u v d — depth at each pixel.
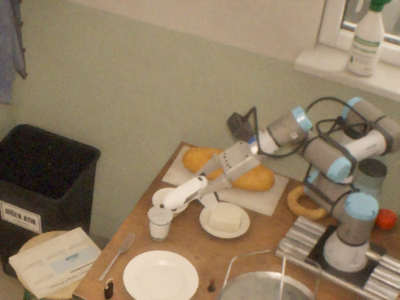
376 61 2.213
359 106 2.111
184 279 2.323
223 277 2.337
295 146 2.034
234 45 2.460
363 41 2.172
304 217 2.477
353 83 2.247
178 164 2.667
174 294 2.292
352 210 2.157
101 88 2.846
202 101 2.662
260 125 2.607
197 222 2.488
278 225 2.472
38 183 3.266
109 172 3.104
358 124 2.063
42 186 3.265
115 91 2.823
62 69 2.879
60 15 2.722
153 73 2.688
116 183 3.125
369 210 2.152
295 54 2.373
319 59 2.304
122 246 2.427
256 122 1.950
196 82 2.624
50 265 2.747
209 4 2.409
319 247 2.344
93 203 3.268
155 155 2.927
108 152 3.037
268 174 2.528
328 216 2.494
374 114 2.084
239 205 2.533
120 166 3.053
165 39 2.573
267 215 2.502
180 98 2.700
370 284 2.260
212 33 2.471
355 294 2.282
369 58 2.199
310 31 2.298
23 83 3.022
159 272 2.348
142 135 2.895
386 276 2.280
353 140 2.140
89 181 3.018
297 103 2.481
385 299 2.226
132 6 2.553
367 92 2.331
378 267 2.295
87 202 3.093
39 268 2.739
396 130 2.039
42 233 3.004
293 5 2.271
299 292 2.289
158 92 2.730
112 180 3.125
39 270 2.733
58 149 3.093
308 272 2.342
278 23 2.334
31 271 2.731
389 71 2.262
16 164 3.181
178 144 2.838
